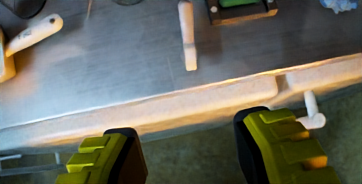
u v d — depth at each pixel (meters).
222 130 1.285
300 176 0.072
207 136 1.284
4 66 0.367
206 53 0.411
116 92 0.409
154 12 0.423
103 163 0.096
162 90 0.407
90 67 0.416
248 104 0.499
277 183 0.074
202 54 0.411
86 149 0.106
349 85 0.617
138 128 0.520
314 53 0.405
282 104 0.711
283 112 0.104
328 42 0.406
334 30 0.409
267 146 0.089
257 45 0.410
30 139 0.460
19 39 0.378
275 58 0.406
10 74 0.398
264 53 0.408
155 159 1.279
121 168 0.096
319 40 0.407
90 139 0.111
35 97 0.413
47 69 0.419
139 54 0.415
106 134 0.114
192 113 0.462
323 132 1.262
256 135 0.097
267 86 0.455
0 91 0.418
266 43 0.410
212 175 1.259
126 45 0.418
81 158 0.099
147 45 0.417
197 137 1.285
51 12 0.432
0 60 0.423
